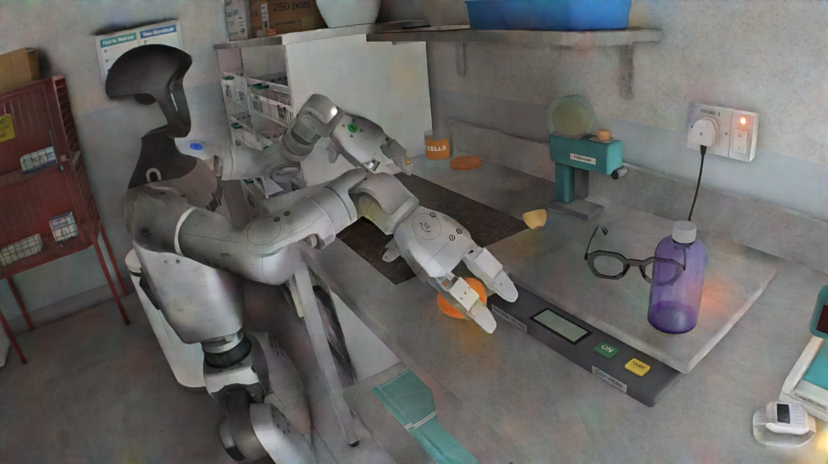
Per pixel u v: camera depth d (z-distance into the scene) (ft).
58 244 5.792
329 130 2.554
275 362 2.973
